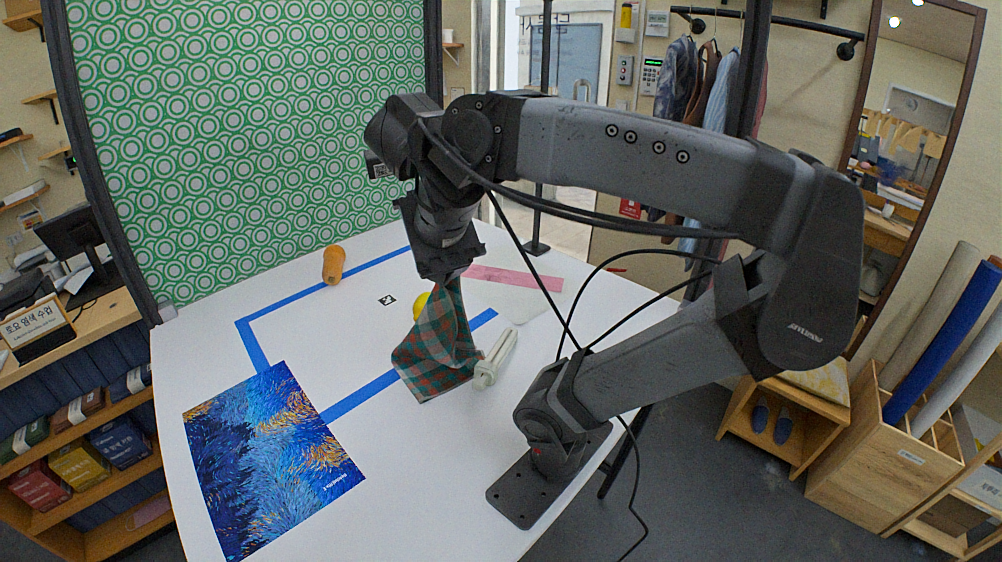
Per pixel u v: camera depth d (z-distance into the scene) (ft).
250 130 2.212
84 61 1.139
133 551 2.436
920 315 2.536
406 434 1.518
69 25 0.967
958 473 1.792
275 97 2.249
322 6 2.168
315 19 2.183
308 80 2.381
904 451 2.287
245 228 2.468
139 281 1.830
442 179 0.925
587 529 3.524
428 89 3.192
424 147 0.926
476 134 0.751
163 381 1.603
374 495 1.248
